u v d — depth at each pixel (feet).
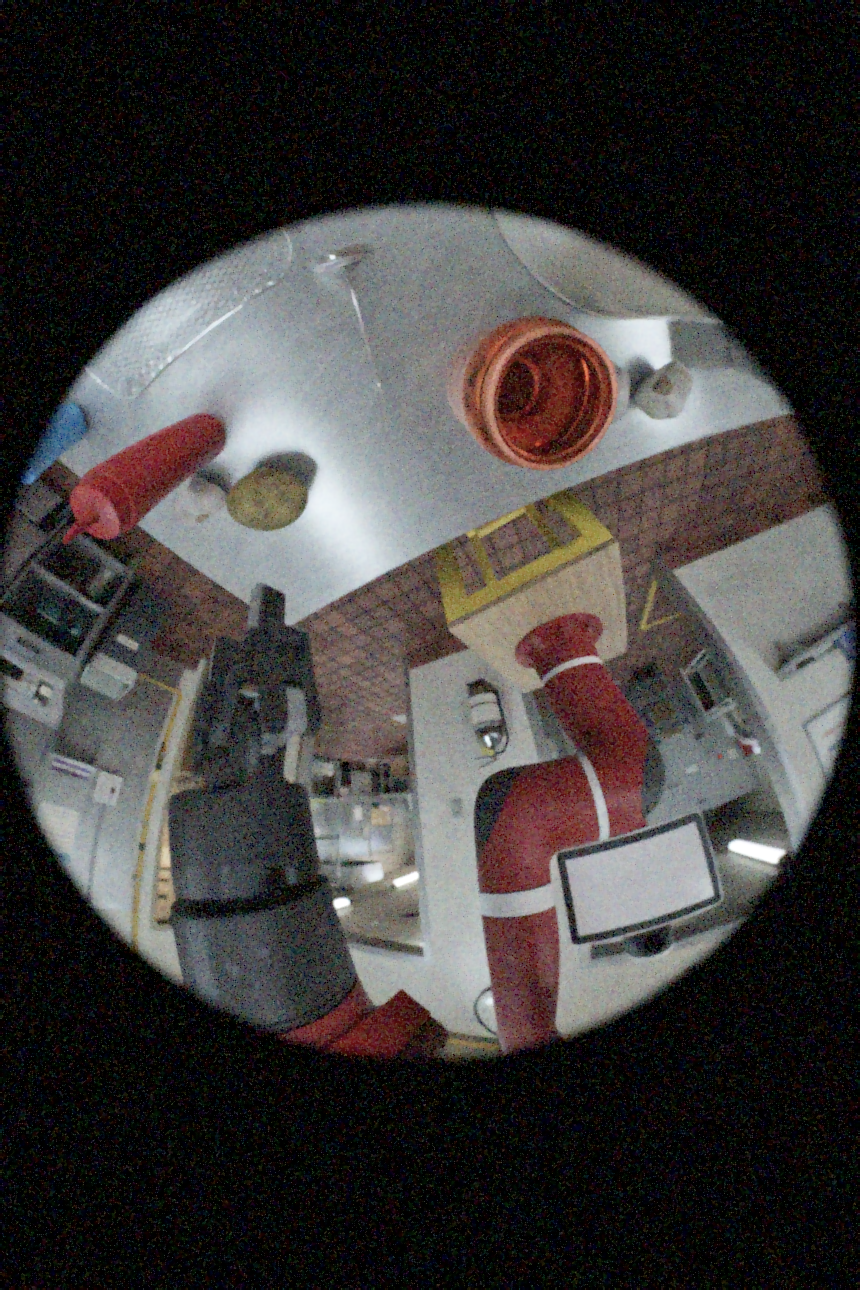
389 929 8.254
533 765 1.228
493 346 0.417
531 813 1.015
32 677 1.846
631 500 4.029
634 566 5.387
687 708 12.589
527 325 0.375
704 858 0.794
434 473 0.979
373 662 7.681
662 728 8.740
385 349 0.618
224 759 0.378
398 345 0.612
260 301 0.436
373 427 0.818
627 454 0.903
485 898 0.905
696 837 0.871
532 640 1.742
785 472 2.994
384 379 0.693
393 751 17.013
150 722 4.890
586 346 0.371
